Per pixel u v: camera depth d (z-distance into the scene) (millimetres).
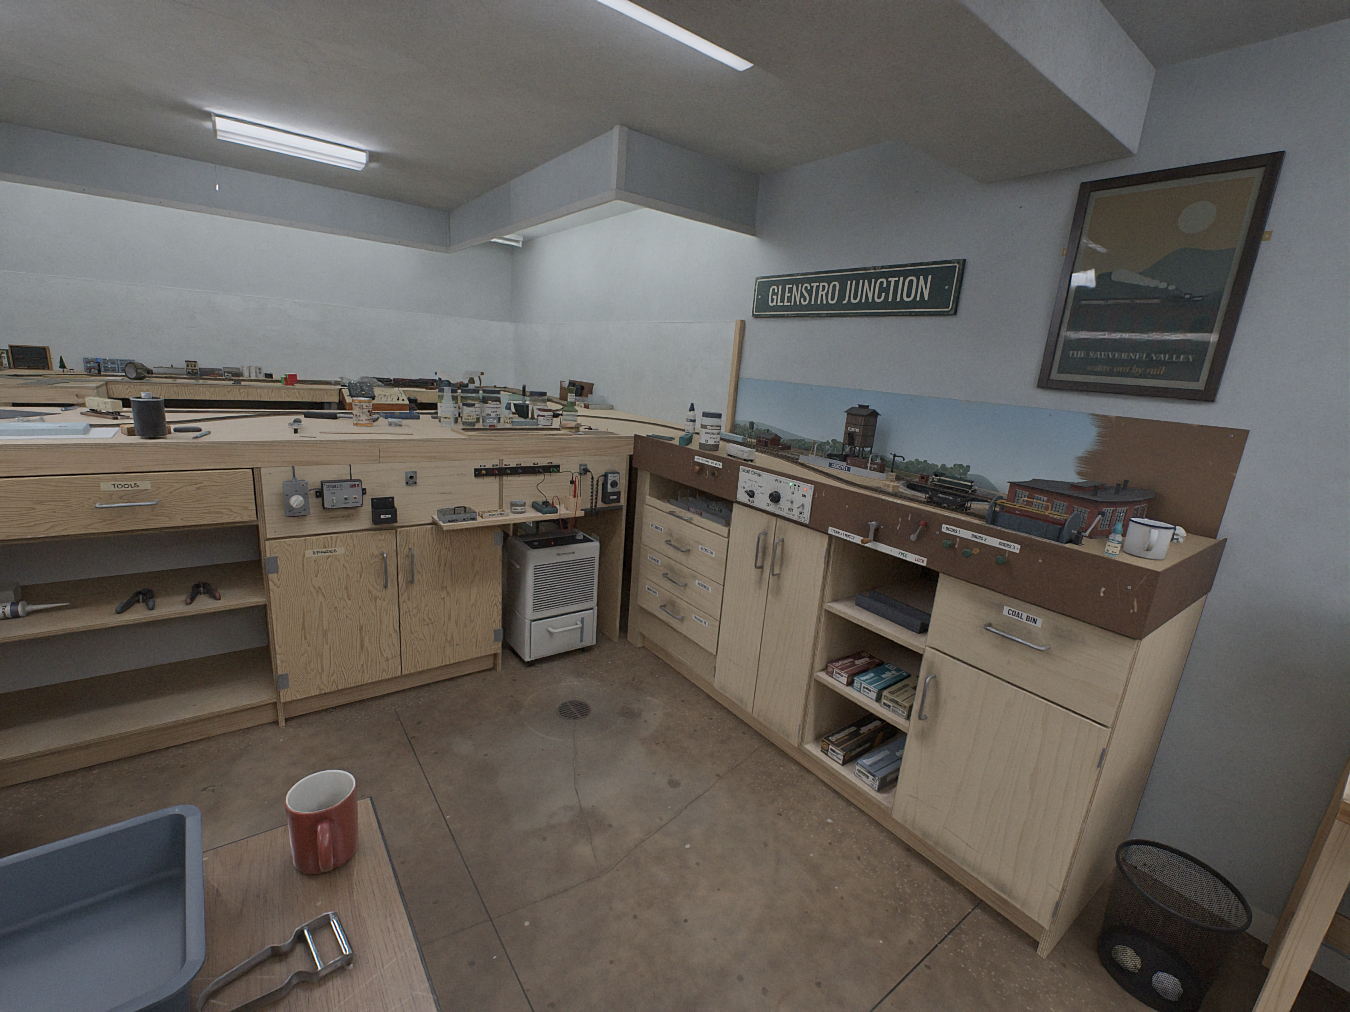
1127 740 1424
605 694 2497
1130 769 1541
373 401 3974
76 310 3667
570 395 2785
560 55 1810
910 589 2141
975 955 1471
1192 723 1660
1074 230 1774
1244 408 1519
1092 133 1539
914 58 1257
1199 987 1412
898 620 1816
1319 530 1428
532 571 2525
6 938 612
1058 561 1346
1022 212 1903
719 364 3108
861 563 2023
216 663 2266
